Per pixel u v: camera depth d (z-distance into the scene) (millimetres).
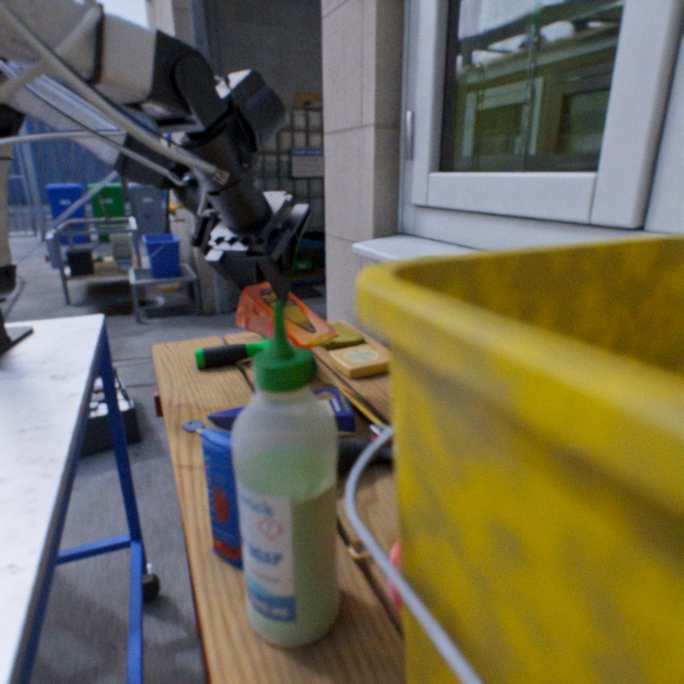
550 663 139
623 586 110
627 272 274
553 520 125
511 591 149
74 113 680
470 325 125
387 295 159
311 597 323
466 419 151
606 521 110
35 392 665
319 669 318
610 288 271
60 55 352
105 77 391
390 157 923
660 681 106
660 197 493
